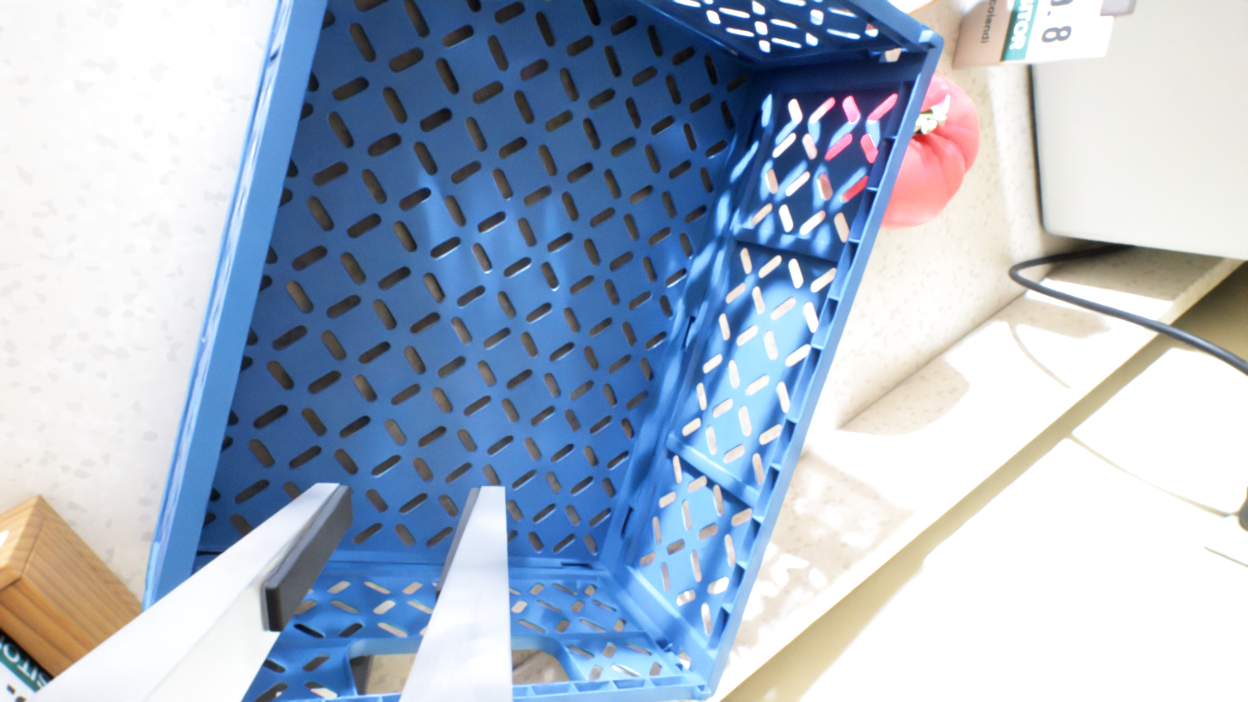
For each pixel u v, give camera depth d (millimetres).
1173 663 364
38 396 301
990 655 400
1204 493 438
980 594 433
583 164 389
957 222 545
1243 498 426
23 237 285
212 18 295
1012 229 578
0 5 264
